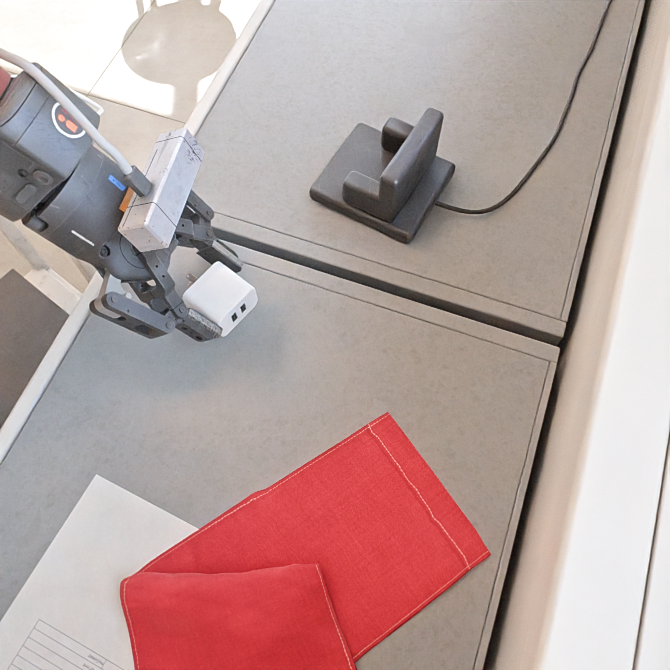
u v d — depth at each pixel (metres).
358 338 0.554
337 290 0.574
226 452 0.513
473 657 0.451
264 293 0.573
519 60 0.691
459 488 0.500
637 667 0.247
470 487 0.500
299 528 0.485
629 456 0.282
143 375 0.541
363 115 0.660
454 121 0.656
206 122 0.656
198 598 0.445
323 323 0.560
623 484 0.277
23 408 0.532
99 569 0.476
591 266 0.588
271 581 0.450
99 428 0.521
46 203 0.432
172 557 0.477
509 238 0.596
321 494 0.496
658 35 0.637
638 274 0.320
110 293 0.456
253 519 0.488
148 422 0.523
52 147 0.390
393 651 0.453
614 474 0.278
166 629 0.451
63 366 0.544
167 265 0.502
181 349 0.550
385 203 0.559
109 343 0.553
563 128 0.651
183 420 0.524
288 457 0.511
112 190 0.444
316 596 0.452
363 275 0.583
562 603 0.257
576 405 0.475
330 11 0.724
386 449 0.510
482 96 0.670
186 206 0.552
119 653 0.452
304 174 0.628
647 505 0.273
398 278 0.579
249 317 0.563
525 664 0.260
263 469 0.507
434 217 0.607
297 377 0.539
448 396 0.532
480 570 0.475
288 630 0.441
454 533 0.482
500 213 0.608
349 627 0.455
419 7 0.726
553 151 0.639
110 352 0.549
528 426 0.521
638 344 0.304
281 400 0.531
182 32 1.810
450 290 0.574
